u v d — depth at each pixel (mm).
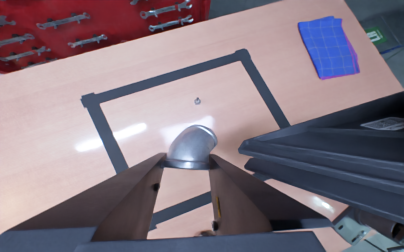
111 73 316
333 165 53
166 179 297
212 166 104
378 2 1269
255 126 325
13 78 300
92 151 294
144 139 304
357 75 359
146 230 71
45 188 280
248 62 342
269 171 78
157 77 322
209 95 326
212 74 332
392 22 1166
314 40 350
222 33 347
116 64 319
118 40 562
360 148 57
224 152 313
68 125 297
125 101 311
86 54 317
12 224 269
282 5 368
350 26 375
